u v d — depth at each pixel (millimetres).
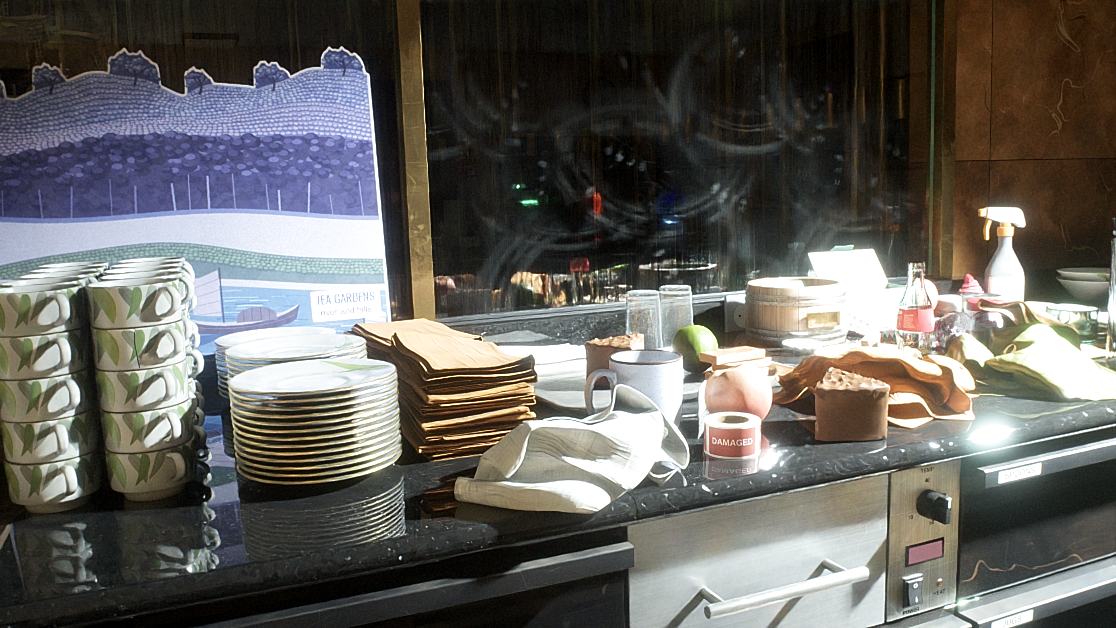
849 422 1003
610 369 1063
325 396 918
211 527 811
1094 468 1145
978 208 2111
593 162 3948
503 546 803
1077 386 1162
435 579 792
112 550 763
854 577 942
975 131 2080
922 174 2128
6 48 2123
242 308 1433
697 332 1366
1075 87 2194
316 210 1482
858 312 1749
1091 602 1176
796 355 1517
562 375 1404
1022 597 1108
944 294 2006
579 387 1316
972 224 2109
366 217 1513
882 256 2455
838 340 1606
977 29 2048
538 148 4139
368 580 785
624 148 3694
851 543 997
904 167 2178
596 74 3772
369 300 1511
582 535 863
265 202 1452
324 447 920
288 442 906
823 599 990
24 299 817
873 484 999
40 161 1330
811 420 1105
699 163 3445
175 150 1402
